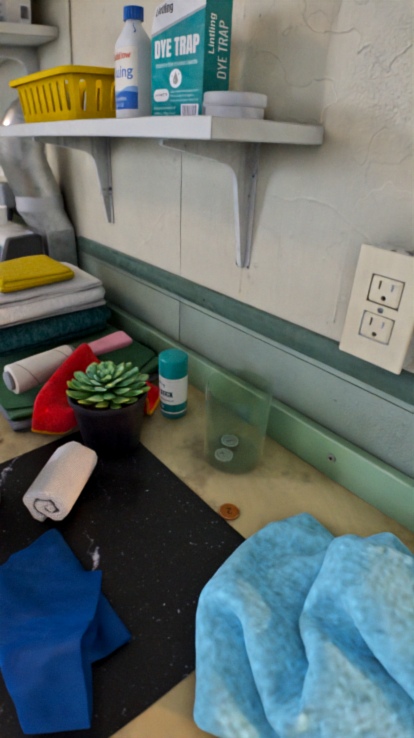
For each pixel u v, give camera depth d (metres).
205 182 0.572
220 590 0.355
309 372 0.535
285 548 0.416
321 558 0.387
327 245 0.459
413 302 0.367
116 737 0.282
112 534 0.451
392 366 0.402
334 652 0.303
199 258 0.632
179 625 0.366
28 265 0.733
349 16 0.354
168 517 0.475
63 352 0.642
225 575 0.371
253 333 0.592
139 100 0.488
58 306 0.713
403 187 0.376
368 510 0.494
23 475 0.521
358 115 0.385
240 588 0.354
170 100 0.440
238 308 0.591
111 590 0.393
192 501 0.497
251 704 0.295
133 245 0.762
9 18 0.700
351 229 0.431
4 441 0.577
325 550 0.412
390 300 0.383
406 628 0.302
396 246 0.397
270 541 0.417
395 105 0.355
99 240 0.855
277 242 0.510
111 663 0.332
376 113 0.371
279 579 0.386
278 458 0.570
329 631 0.327
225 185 0.546
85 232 0.892
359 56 0.363
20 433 0.595
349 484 0.516
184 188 0.609
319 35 0.383
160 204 0.664
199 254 0.629
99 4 0.621
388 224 0.399
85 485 0.512
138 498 0.498
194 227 0.619
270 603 0.353
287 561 0.397
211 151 0.452
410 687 0.275
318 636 0.317
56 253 0.909
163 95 0.445
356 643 0.326
